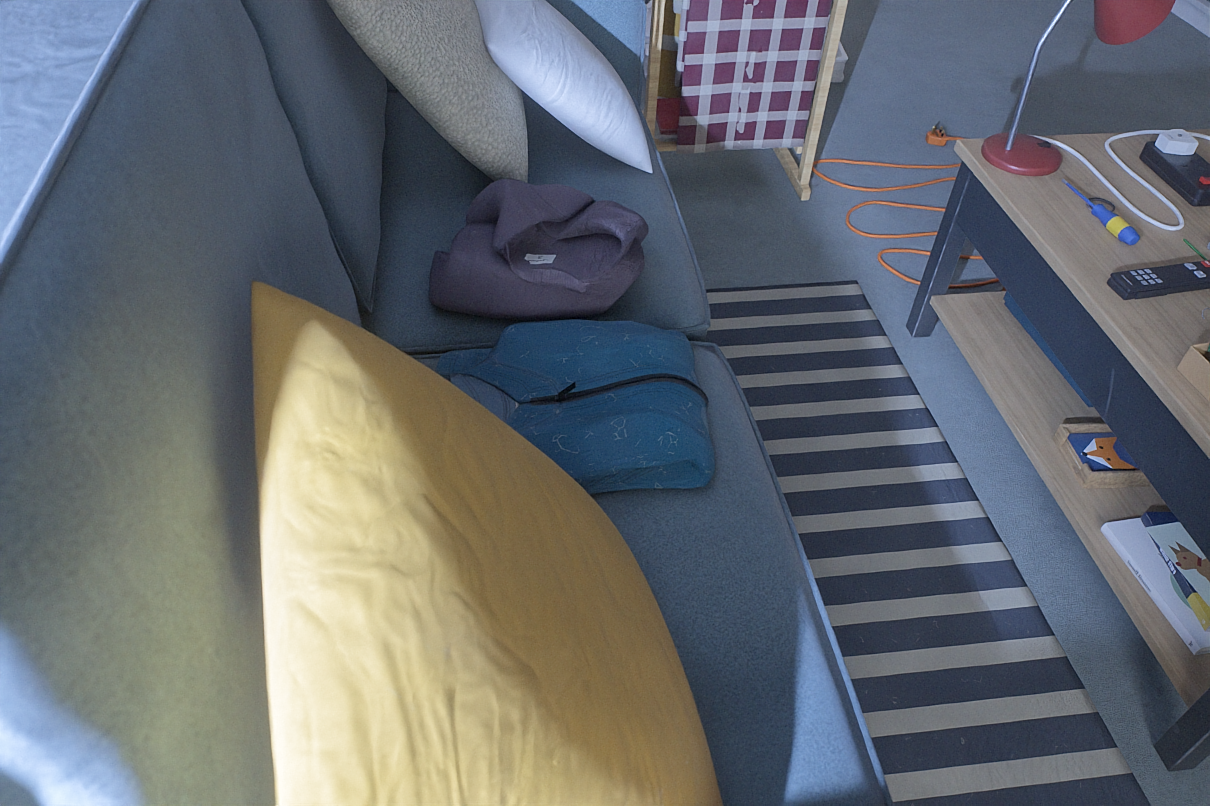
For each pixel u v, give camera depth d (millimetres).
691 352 1144
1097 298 1314
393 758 423
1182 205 1502
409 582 492
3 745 343
